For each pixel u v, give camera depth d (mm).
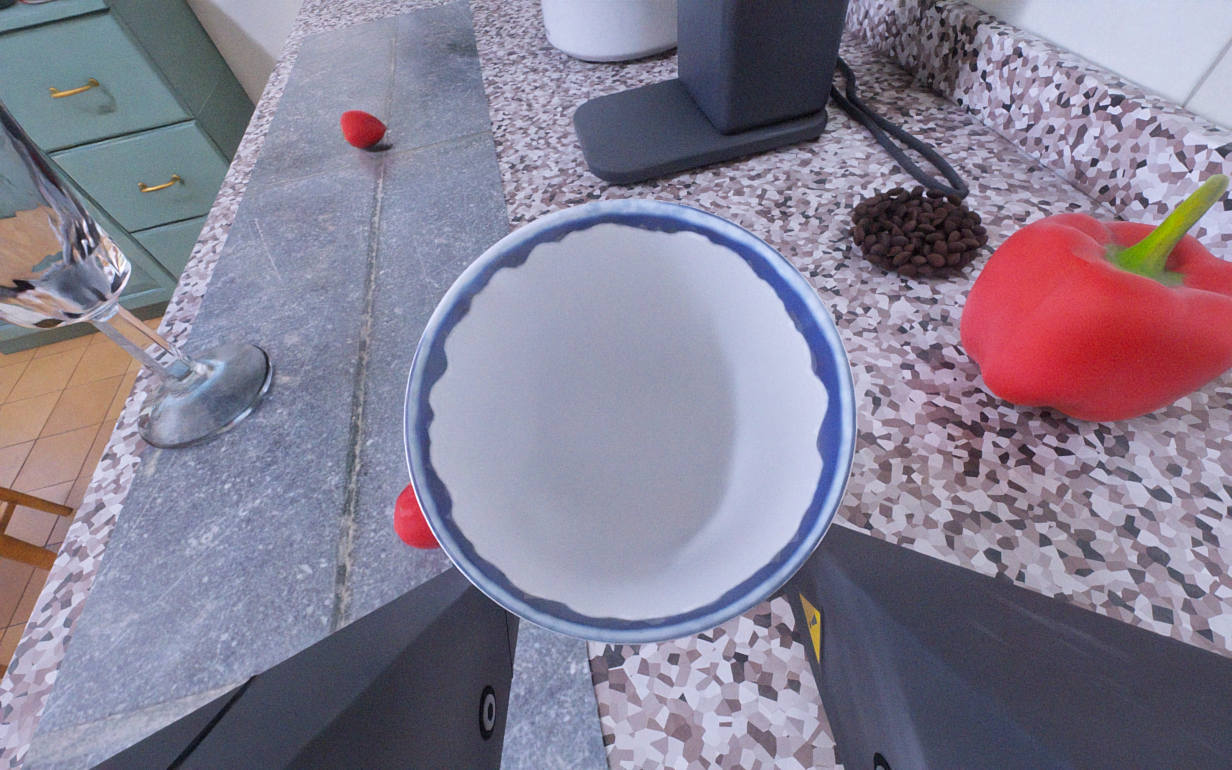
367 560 223
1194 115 255
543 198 373
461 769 77
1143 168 271
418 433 93
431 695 71
